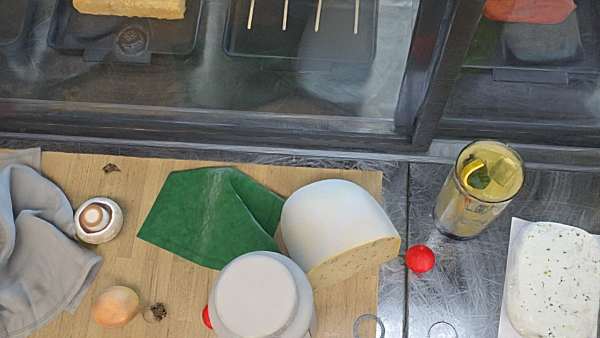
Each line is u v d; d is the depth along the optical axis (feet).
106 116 2.576
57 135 2.532
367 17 2.675
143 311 2.248
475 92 2.536
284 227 2.163
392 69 2.594
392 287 2.260
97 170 2.482
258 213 2.363
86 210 2.282
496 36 2.610
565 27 2.610
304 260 1.992
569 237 2.228
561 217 2.327
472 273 2.265
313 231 1.990
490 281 2.252
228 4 2.659
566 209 2.337
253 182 2.378
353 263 2.113
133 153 2.507
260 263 1.615
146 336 2.233
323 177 2.426
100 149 2.521
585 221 2.317
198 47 2.679
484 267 2.271
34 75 2.665
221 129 2.427
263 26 2.683
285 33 2.665
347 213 2.007
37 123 2.477
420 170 2.422
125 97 2.605
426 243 2.314
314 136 2.397
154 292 2.290
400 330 2.203
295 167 2.447
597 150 2.401
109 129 2.467
